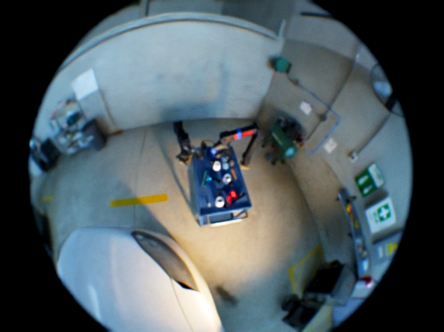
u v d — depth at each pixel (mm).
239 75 2019
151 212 1447
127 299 284
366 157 722
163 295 400
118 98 1581
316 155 1613
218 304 884
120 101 1661
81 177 1379
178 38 1078
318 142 1524
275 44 1351
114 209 1316
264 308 842
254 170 2124
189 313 351
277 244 1434
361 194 785
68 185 1159
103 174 1566
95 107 1395
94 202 1251
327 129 1293
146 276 458
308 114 1578
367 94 432
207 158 1092
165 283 464
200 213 810
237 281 1104
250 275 1161
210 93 2288
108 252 464
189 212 1553
